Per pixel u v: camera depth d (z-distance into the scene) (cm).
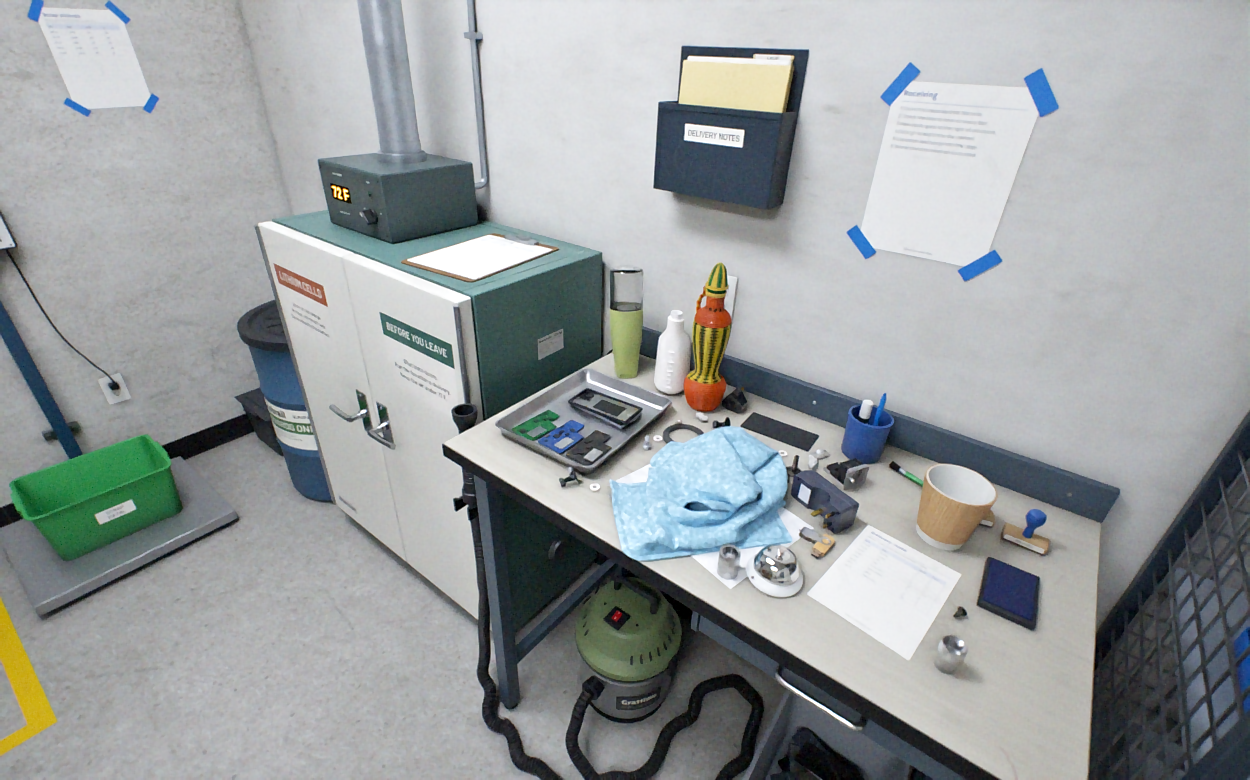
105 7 184.6
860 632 79.5
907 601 84.2
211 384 246.5
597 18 125.8
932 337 108.6
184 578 193.1
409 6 159.0
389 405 152.4
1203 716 72.9
